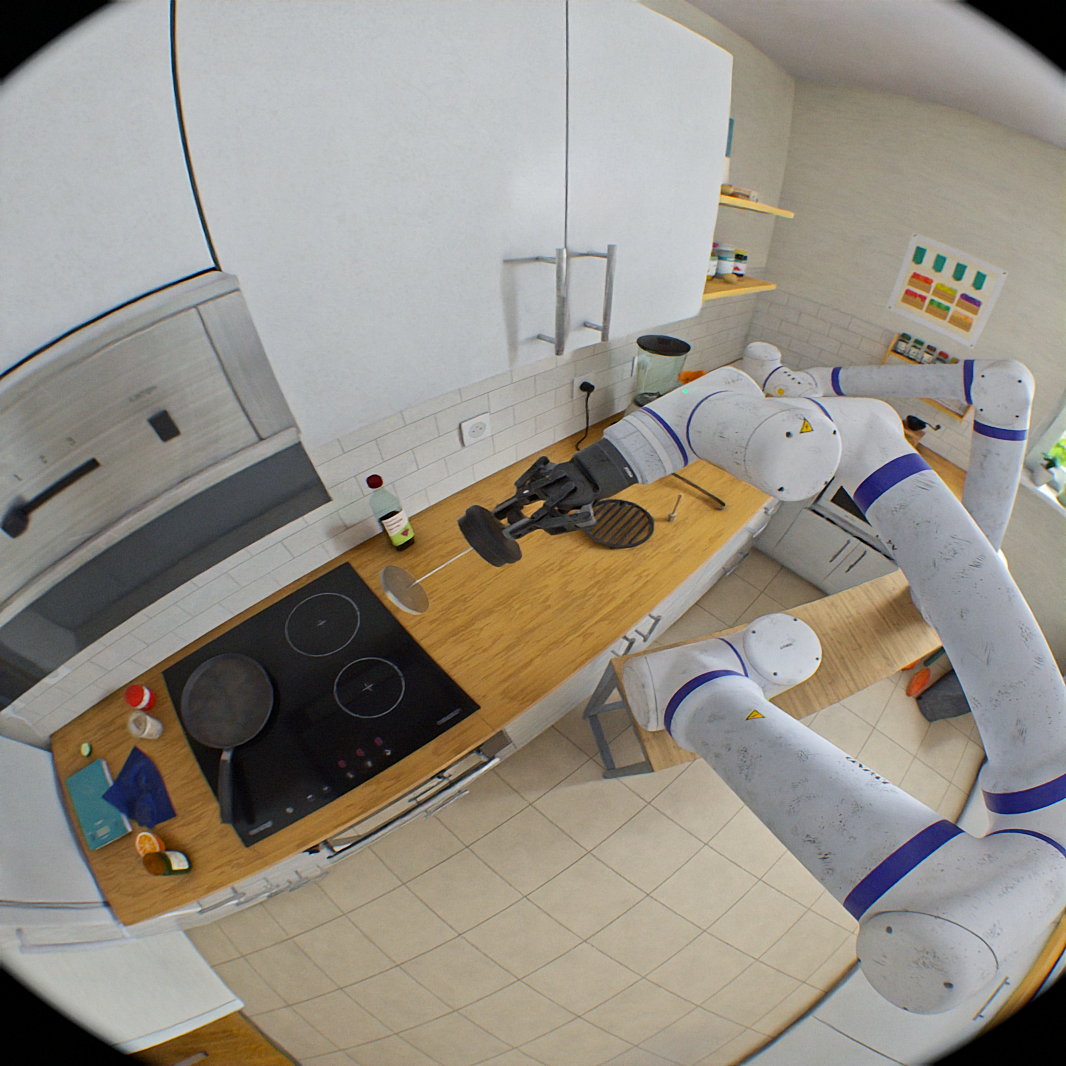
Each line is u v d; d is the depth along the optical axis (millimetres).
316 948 736
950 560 271
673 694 579
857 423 361
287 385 362
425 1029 499
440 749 676
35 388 123
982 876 101
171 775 561
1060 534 974
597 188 407
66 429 151
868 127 650
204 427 224
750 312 1622
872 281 1147
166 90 82
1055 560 1027
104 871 334
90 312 181
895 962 83
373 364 414
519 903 972
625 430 475
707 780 1296
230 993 436
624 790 1294
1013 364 470
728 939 788
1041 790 124
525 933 877
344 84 164
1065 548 967
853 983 423
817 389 933
